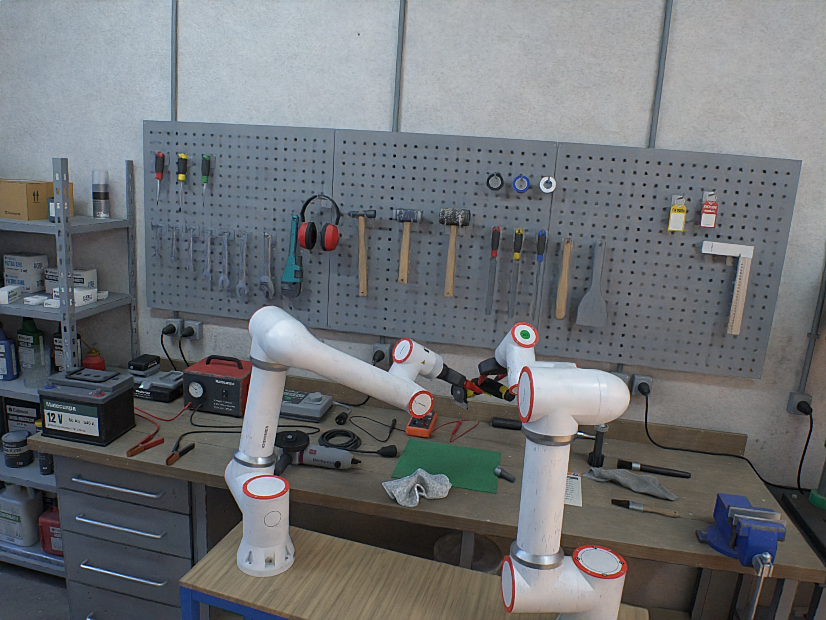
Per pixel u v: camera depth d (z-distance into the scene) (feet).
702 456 6.932
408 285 7.347
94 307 7.427
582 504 5.741
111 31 7.592
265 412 5.089
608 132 6.697
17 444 7.824
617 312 6.927
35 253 8.117
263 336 4.830
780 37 6.159
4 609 7.555
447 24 6.795
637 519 5.527
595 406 3.881
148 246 7.934
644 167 6.554
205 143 7.486
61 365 8.115
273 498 4.743
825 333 6.663
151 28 7.480
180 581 4.679
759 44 6.213
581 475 6.318
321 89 7.223
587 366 7.276
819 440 6.909
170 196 7.725
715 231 6.541
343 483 5.847
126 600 6.661
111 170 7.988
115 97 7.765
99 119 7.873
